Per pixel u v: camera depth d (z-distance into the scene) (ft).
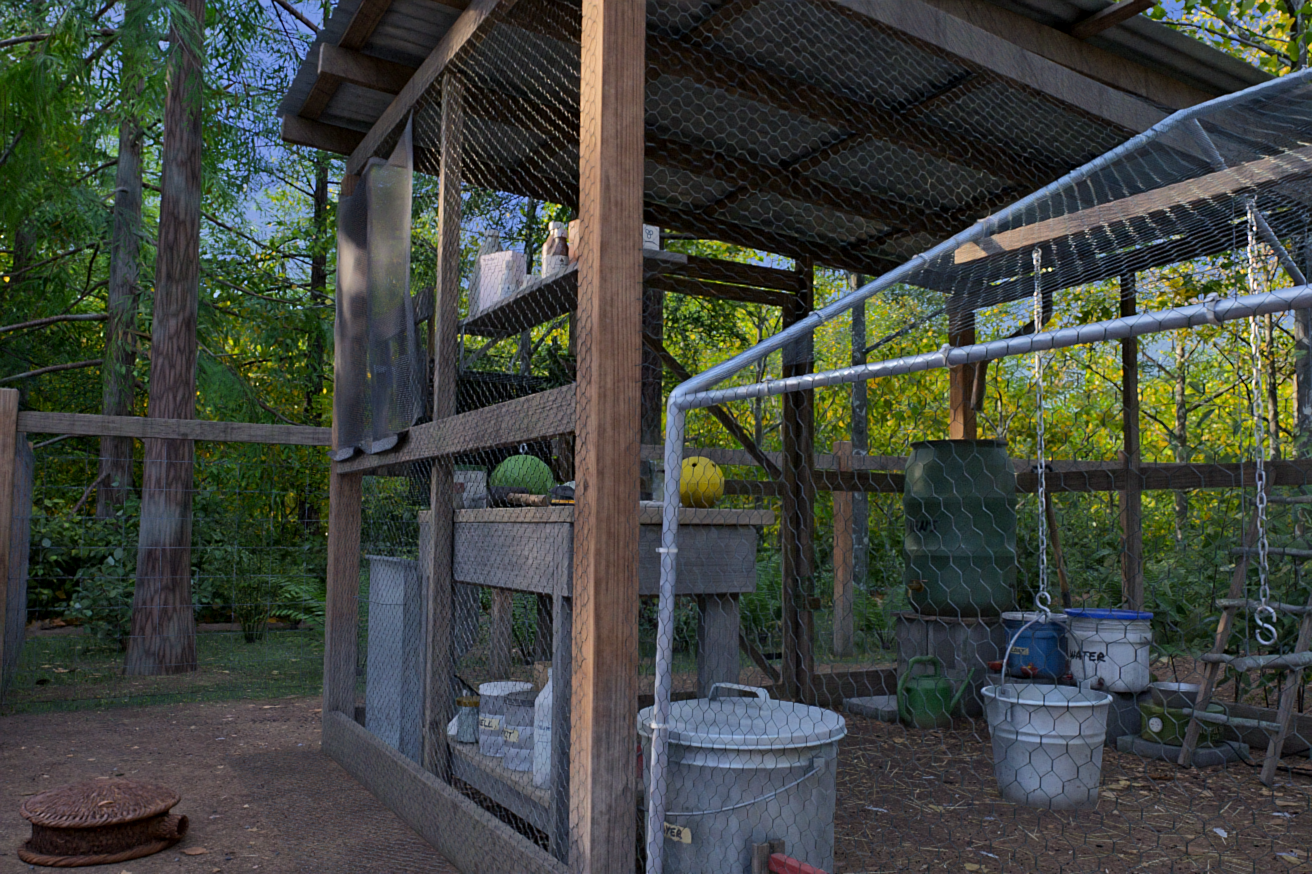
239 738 12.395
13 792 9.816
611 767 5.969
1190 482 13.331
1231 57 9.759
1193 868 7.934
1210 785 10.530
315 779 10.366
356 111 12.019
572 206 13.746
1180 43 9.498
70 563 27.215
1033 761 6.198
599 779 5.929
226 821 8.929
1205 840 8.662
